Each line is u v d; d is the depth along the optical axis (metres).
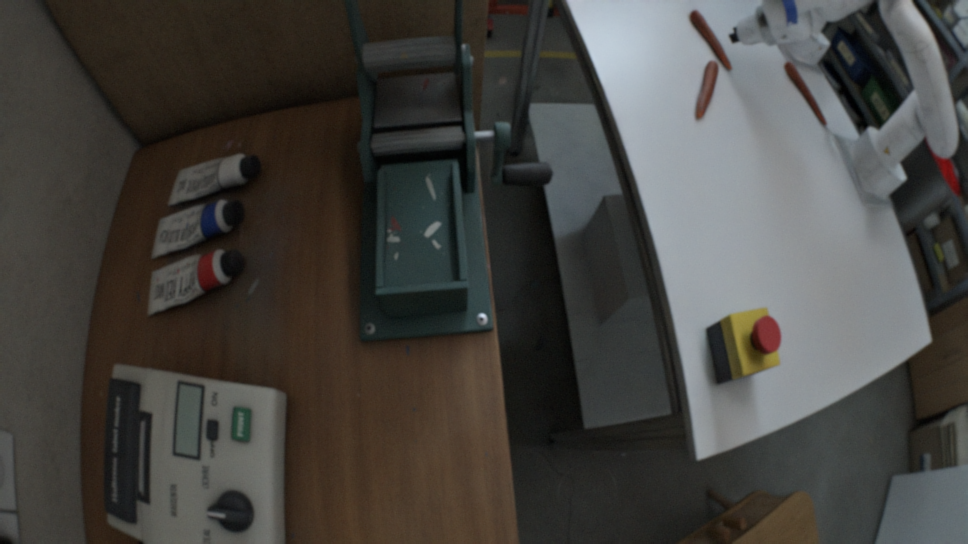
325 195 0.402
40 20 0.180
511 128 1.437
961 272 0.862
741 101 0.593
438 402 0.333
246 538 0.240
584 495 1.106
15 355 0.200
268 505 0.260
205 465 0.246
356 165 0.417
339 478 0.304
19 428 0.185
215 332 0.342
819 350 0.425
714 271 0.460
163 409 0.244
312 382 0.333
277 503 0.271
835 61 1.472
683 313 0.437
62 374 0.279
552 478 1.124
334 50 0.408
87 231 0.345
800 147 0.569
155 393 0.247
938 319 1.068
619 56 0.600
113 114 0.379
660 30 0.648
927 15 0.779
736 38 0.578
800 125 0.594
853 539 0.971
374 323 0.348
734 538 0.661
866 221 0.524
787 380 0.409
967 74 0.627
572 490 1.111
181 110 0.419
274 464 0.278
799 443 1.156
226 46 0.358
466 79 0.346
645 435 0.549
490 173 0.434
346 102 0.452
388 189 0.348
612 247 0.937
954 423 0.782
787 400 0.399
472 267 0.372
